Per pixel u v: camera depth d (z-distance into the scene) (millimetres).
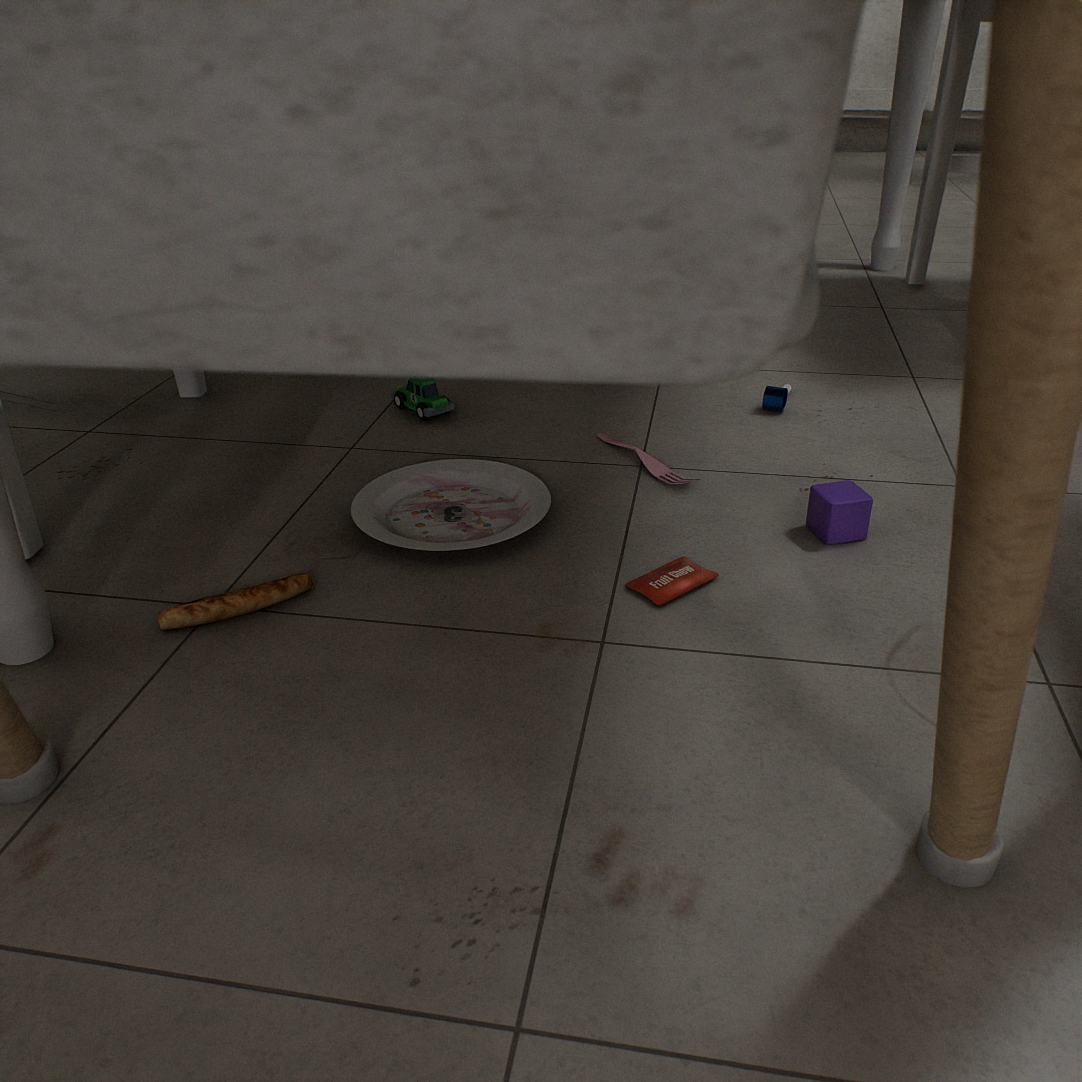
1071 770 575
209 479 944
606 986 453
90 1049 429
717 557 799
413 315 216
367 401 1122
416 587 764
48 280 222
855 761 584
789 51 181
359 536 839
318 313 218
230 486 929
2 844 535
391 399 1127
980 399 262
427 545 796
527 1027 436
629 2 180
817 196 194
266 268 214
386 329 218
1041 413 255
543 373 219
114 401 1134
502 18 184
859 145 2868
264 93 196
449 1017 440
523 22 184
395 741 605
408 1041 431
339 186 204
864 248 1766
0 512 636
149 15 192
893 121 1516
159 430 1054
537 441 1014
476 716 626
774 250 199
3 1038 434
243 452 999
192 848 531
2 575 650
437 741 605
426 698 642
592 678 659
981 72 2635
